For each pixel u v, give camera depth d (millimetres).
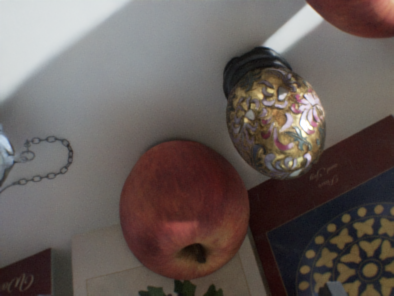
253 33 284
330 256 297
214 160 289
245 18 278
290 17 282
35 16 255
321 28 289
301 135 241
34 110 288
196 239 274
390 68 315
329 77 311
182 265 286
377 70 314
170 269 285
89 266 333
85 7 258
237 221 280
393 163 314
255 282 305
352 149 335
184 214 269
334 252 297
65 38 266
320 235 309
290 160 241
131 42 274
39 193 325
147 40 275
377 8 209
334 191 323
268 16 279
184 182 273
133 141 314
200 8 270
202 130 318
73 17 260
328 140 341
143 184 280
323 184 330
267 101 246
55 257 363
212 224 272
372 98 326
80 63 276
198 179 275
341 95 321
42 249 356
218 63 292
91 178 325
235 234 281
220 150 330
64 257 365
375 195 307
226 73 284
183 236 271
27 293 336
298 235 316
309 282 293
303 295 290
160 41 277
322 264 296
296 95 248
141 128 309
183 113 308
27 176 315
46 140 300
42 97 284
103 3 258
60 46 268
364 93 323
